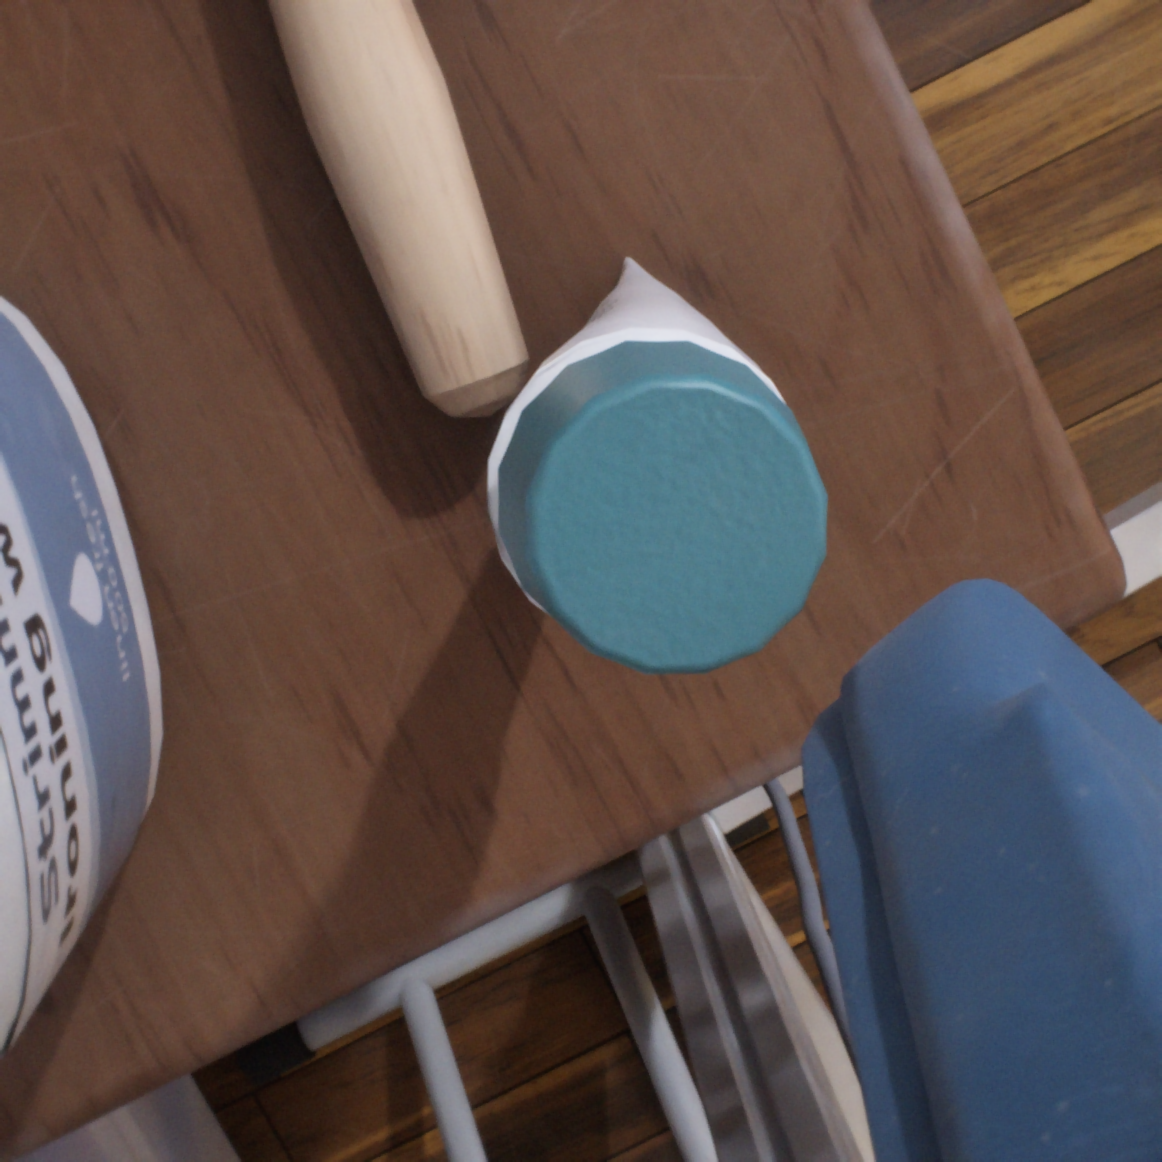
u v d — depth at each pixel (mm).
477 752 273
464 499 267
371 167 242
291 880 274
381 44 240
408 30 243
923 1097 66
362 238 249
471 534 268
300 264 261
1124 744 88
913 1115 66
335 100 241
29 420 225
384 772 273
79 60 255
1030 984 64
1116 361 1152
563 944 1188
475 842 275
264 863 274
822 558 155
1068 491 273
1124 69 1125
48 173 257
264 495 265
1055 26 1119
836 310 266
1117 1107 58
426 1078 1113
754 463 152
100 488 250
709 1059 704
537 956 1188
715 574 154
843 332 267
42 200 258
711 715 274
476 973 1187
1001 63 1120
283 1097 1192
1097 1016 61
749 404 152
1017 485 272
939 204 265
